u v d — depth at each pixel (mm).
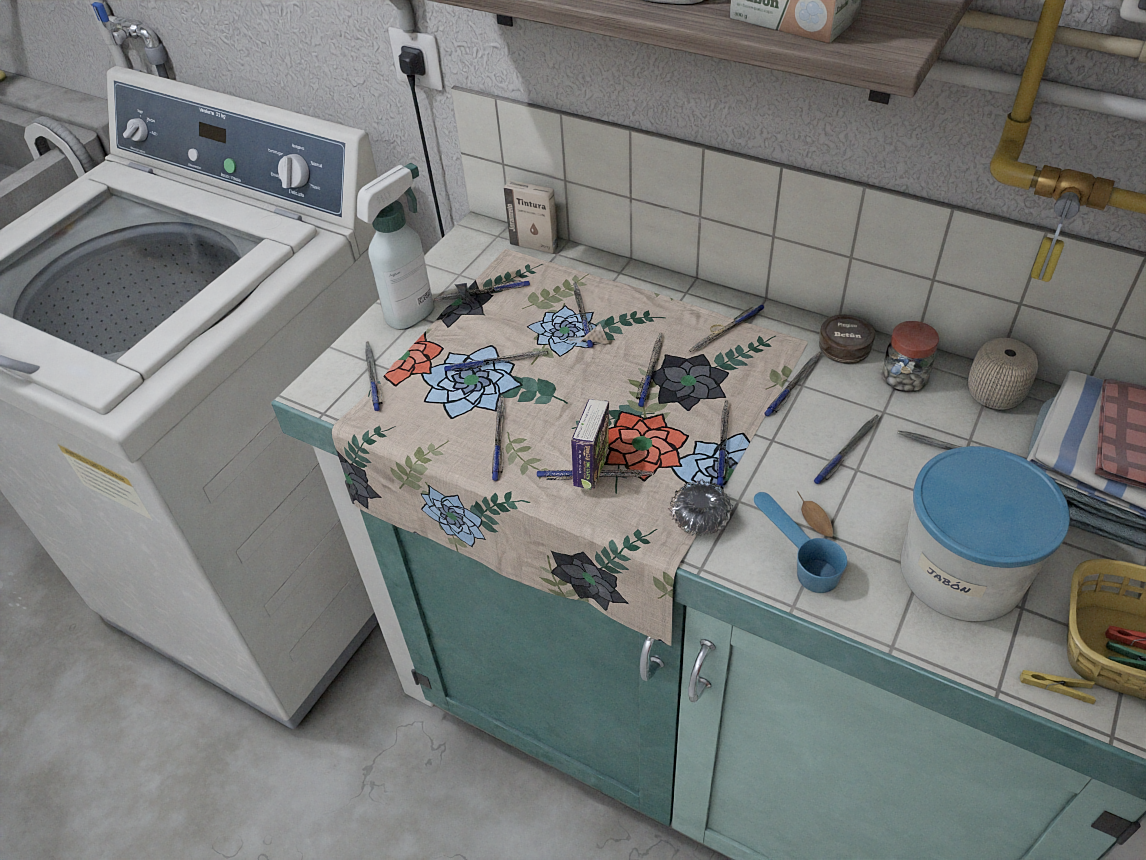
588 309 1413
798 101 1191
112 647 2087
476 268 1495
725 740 1375
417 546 1447
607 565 1149
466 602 1495
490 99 1415
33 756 1922
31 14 1849
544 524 1161
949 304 1264
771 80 1190
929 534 982
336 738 1920
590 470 1143
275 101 1670
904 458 1193
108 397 1286
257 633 1680
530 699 1632
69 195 1631
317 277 1505
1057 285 1171
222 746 1919
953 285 1242
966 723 1016
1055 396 1211
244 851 1776
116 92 1685
